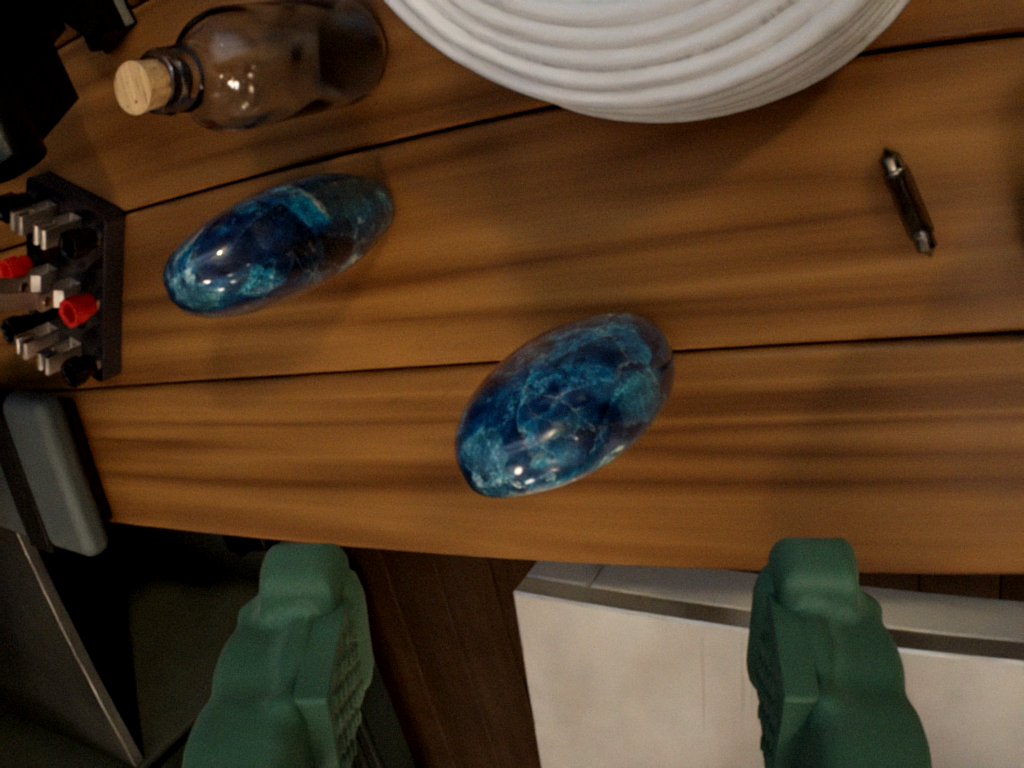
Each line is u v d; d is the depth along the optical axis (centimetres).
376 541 39.3
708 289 27.7
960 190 22.9
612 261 28.9
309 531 41.2
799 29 18.6
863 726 11.3
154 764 88.4
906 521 27.5
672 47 19.8
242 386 39.5
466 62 22.9
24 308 38.2
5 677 97.1
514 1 20.9
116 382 44.1
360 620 15.6
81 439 47.0
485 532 36.1
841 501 28.3
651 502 31.8
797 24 18.5
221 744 11.7
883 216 24.3
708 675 41.8
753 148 25.3
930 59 21.9
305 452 39.2
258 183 34.4
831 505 28.6
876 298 25.3
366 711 119.3
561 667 46.1
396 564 121.5
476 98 28.7
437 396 34.4
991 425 25.0
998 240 22.9
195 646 110.4
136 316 41.2
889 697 11.9
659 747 45.3
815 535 29.3
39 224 37.4
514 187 29.4
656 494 31.6
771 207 25.7
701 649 41.4
